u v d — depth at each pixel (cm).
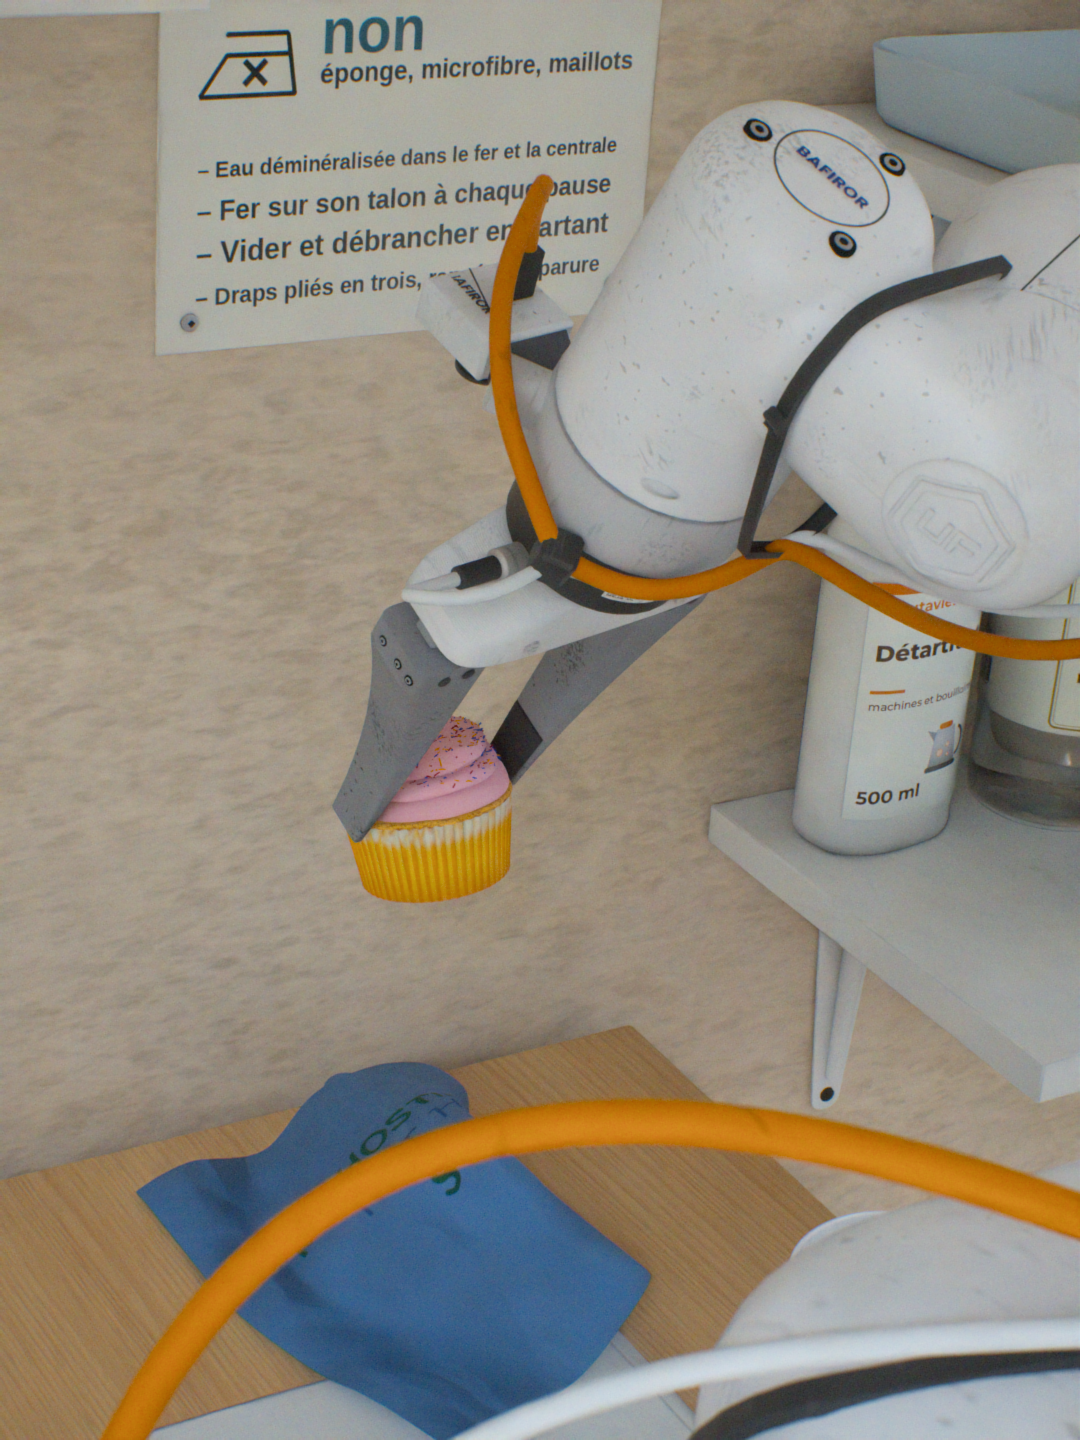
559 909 121.4
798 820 120.2
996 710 122.3
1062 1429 35.6
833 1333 37.2
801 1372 40.0
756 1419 39.7
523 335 83.3
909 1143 36.7
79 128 95.1
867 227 70.8
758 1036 131.3
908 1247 40.9
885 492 71.4
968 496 69.8
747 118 71.7
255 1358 100.8
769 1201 112.4
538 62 103.0
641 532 77.7
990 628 122.3
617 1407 99.4
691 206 70.7
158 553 103.6
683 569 79.4
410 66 100.4
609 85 105.0
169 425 101.7
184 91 96.3
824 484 72.9
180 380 101.1
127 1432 40.0
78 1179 110.3
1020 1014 108.1
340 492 106.7
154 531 103.2
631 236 108.4
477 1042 122.2
